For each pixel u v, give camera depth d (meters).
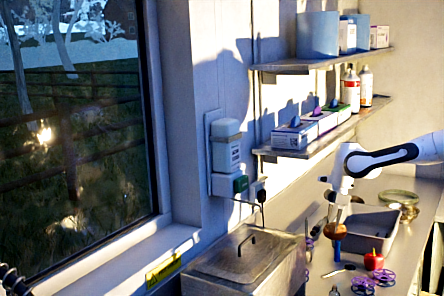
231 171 1.507
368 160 1.548
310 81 2.342
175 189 1.571
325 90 2.565
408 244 2.100
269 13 1.855
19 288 0.660
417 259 1.960
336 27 1.900
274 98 1.970
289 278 1.445
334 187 1.704
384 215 2.278
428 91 2.889
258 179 1.870
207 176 1.539
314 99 2.418
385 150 1.527
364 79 2.618
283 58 2.017
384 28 2.672
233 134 1.498
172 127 1.515
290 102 2.132
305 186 2.372
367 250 1.996
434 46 2.813
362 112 2.482
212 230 1.607
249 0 1.698
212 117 1.520
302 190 2.338
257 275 1.300
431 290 2.545
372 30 2.552
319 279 1.835
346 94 2.448
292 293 1.481
